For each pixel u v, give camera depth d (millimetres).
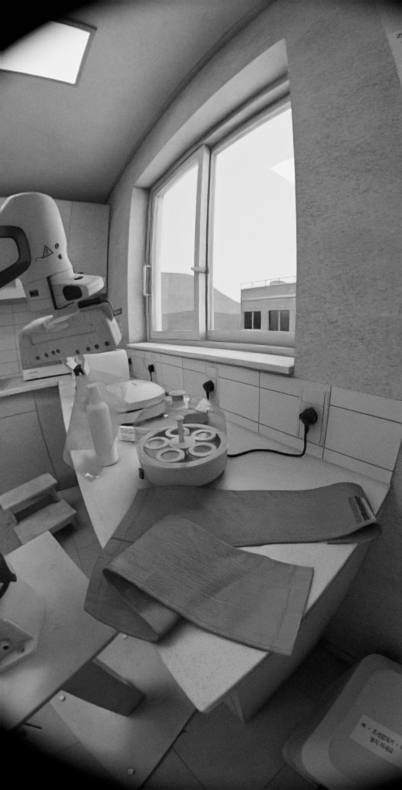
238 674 130
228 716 376
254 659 145
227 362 673
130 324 1337
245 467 491
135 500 361
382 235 337
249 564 258
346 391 450
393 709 209
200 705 100
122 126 780
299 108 346
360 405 433
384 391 400
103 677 294
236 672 132
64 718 243
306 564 259
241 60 382
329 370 476
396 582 409
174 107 675
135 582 192
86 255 1435
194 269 908
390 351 379
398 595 405
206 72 492
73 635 216
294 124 371
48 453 1318
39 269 243
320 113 322
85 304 320
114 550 257
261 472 473
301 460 515
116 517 323
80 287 281
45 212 212
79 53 286
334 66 248
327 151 349
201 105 557
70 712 269
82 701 320
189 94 587
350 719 213
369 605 466
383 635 434
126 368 1062
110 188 1374
